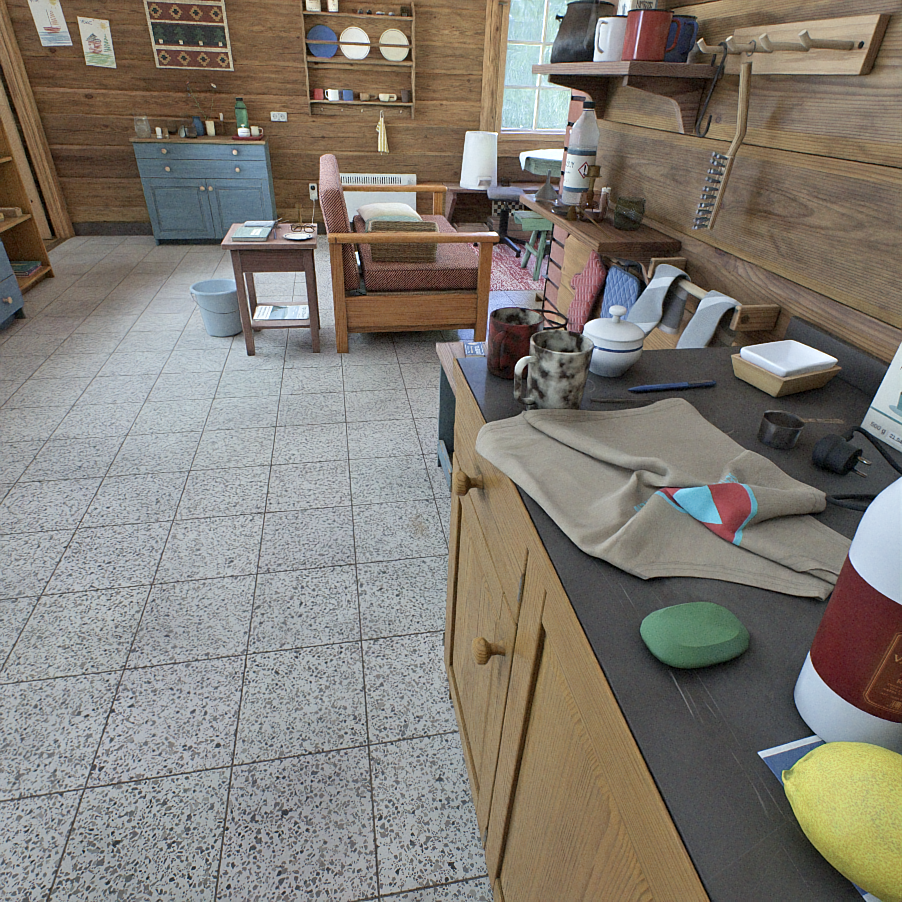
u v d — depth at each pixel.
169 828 1.181
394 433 2.516
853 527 0.607
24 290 3.854
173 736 1.344
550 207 1.643
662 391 0.862
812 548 0.567
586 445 0.693
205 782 1.260
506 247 5.365
